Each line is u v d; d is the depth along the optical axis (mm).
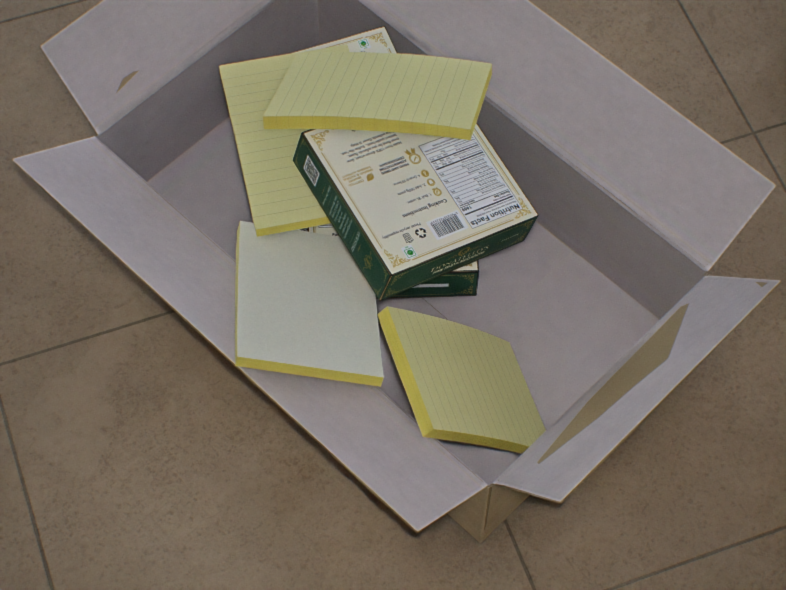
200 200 1373
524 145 1301
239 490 1251
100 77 1273
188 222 1238
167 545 1229
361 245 1180
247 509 1243
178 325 1319
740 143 1410
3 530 1233
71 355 1305
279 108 1211
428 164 1211
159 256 1193
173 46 1302
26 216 1367
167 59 1301
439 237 1182
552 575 1220
